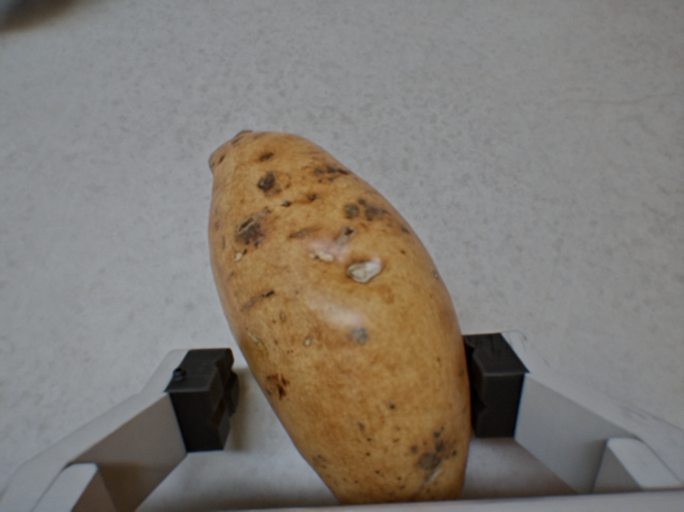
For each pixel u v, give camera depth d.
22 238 0.123
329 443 0.068
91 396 0.105
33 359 0.109
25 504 0.053
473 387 0.084
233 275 0.080
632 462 0.053
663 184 0.142
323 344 0.066
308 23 0.168
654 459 0.053
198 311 0.116
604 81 0.162
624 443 0.056
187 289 0.118
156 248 0.123
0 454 0.099
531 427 0.075
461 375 0.073
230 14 0.168
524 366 0.075
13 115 0.142
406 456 0.065
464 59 0.163
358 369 0.065
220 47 0.160
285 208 0.079
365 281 0.071
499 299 0.122
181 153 0.138
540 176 0.141
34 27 0.160
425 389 0.066
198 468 0.100
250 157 0.091
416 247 0.079
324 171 0.086
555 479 0.102
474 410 0.081
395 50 0.164
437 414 0.067
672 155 0.147
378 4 0.175
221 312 0.116
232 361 0.092
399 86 0.155
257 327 0.076
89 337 0.112
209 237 0.093
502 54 0.165
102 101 0.146
